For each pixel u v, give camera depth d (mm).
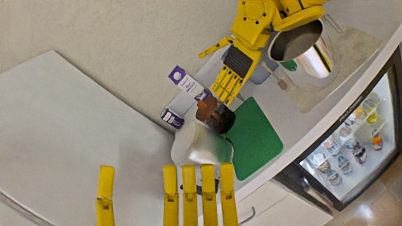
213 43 871
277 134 437
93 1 679
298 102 435
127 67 864
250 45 370
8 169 272
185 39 844
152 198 597
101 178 140
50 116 489
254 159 443
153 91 947
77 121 578
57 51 749
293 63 357
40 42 702
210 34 848
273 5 303
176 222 159
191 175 181
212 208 170
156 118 1026
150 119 1023
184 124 930
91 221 374
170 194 181
